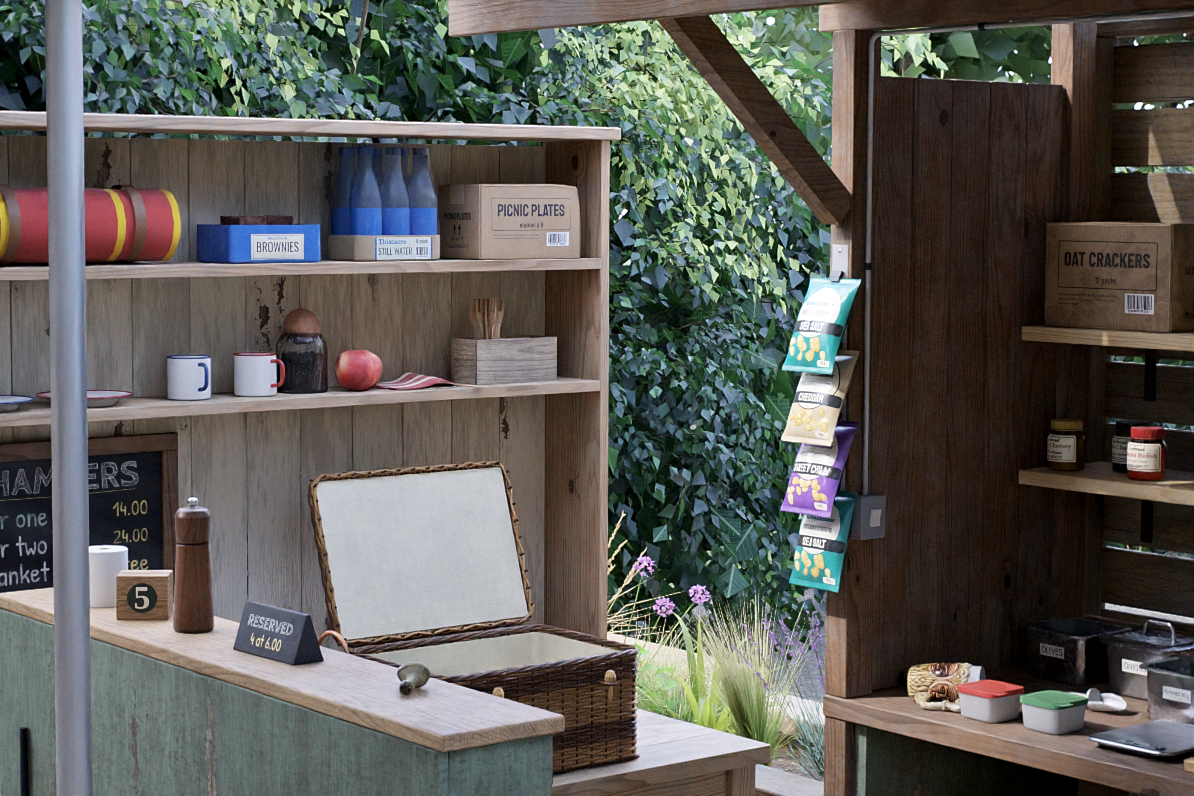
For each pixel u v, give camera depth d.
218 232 4.375
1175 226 4.354
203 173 4.483
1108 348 4.824
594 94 10.408
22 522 4.294
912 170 4.448
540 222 4.760
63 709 2.518
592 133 4.779
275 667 2.961
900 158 4.424
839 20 4.335
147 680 3.130
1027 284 4.666
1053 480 4.557
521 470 4.997
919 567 4.532
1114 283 4.455
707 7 3.368
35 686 3.402
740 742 4.574
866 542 4.409
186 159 4.458
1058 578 4.767
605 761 4.377
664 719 4.772
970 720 4.229
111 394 4.308
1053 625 4.675
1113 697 4.302
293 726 2.842
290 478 4.648
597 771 4.339
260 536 4.615
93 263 4.345
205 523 3.185
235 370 4.448
